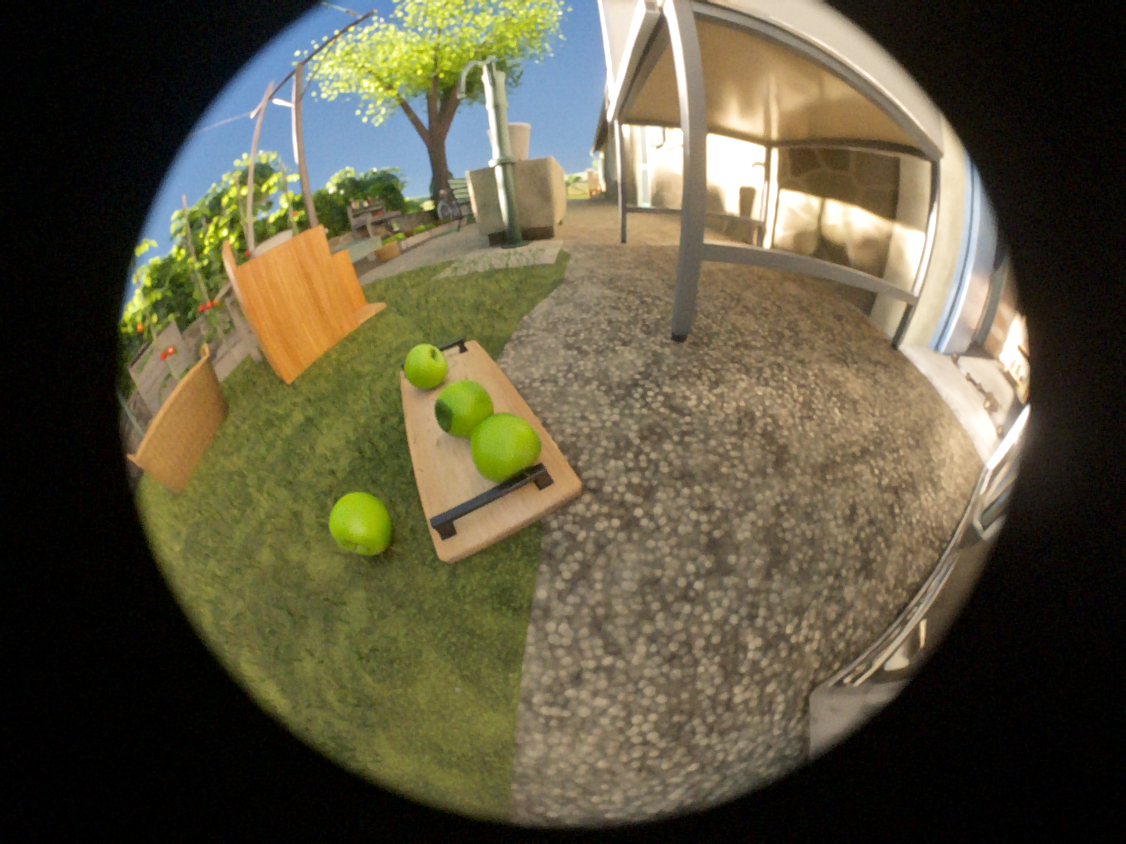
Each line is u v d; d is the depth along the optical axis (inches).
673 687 4.56
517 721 3.73
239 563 4.91
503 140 42.58
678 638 6.20
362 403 17.92
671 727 3.06
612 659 5.92
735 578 7.60
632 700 4.40
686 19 4.57
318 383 21.06
